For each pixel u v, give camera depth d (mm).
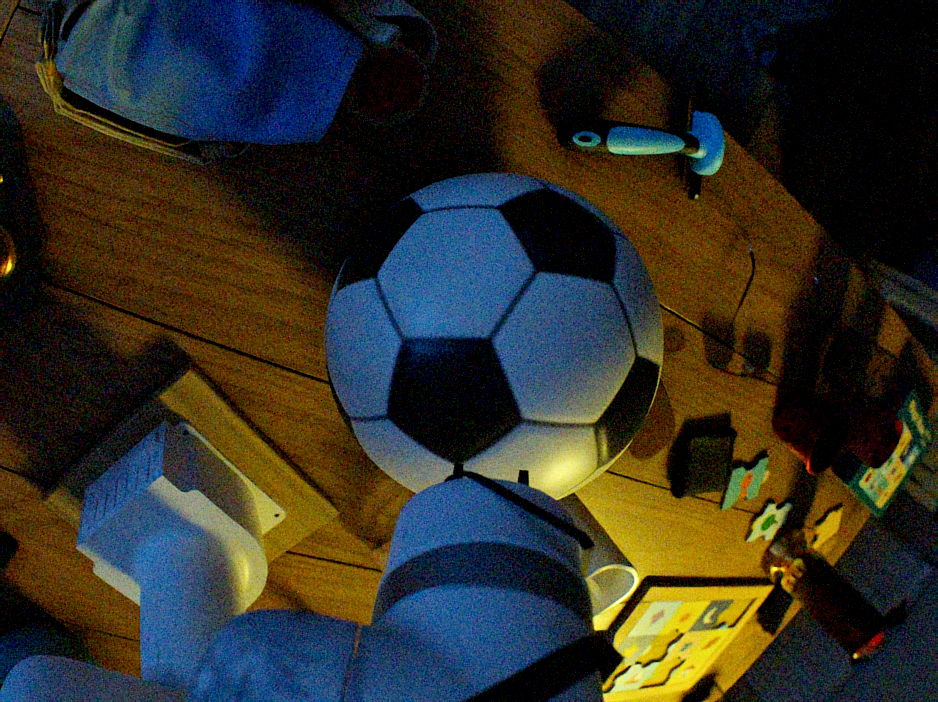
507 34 443
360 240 384
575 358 321
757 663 1918
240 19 278
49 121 354
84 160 377
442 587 185
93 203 393
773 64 1390
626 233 556
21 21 313
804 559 852
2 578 482
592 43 466
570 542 236
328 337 380
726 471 720
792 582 851
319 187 449
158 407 460
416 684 146
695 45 1300
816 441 679
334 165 446
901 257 1917
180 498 416
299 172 439
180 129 320
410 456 350
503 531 224
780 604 962
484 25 434
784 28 1164
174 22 270
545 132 489
